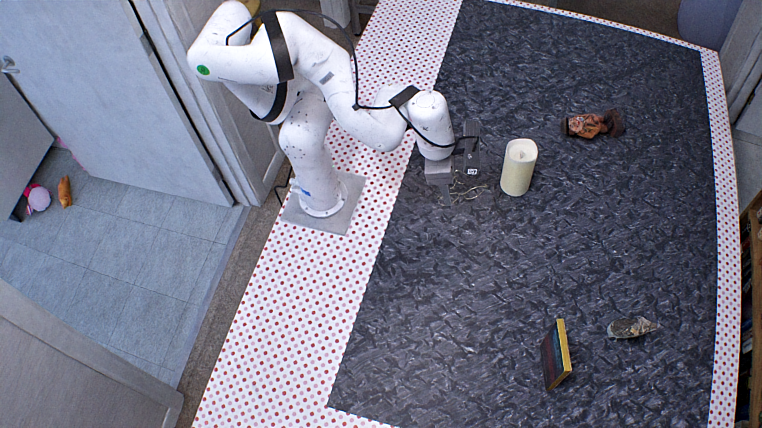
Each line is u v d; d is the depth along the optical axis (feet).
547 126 4.872
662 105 4.939
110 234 8.043
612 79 5.138
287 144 3.706
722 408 3.449
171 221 8.079
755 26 6.667
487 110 5.007
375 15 5.815
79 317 7.339
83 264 7.799
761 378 4.054
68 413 4.398
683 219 4.289
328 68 3.087
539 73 5.217
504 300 4.066
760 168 7.843
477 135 3.429
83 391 4.617
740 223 5.205
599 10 9.953
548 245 4.269
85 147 7.771
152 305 7.382
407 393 3.766
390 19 5.762
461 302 4.085
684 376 3.619
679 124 4.809
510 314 4.007
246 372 3.915
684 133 4.751
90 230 8.112
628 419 3.515
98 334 7.188
